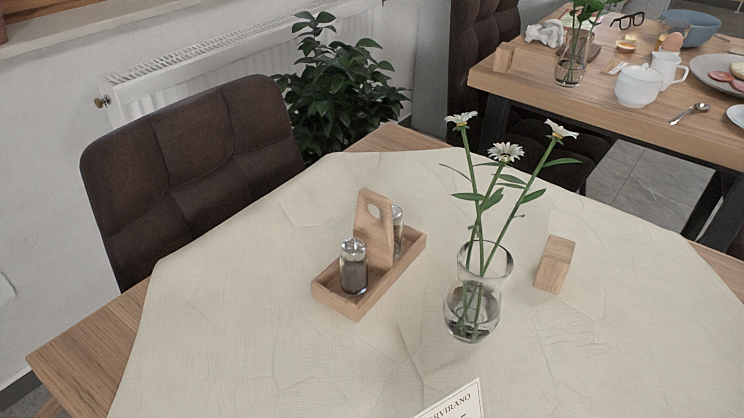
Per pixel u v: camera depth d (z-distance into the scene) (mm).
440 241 737
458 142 1544
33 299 1241
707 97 1143
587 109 1108
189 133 769
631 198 2079
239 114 842
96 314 618
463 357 582
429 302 646
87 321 609
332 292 618
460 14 1371
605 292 667
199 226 843
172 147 760
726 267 712
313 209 787
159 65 1174
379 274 674
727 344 606
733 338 613
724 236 1110
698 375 572
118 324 607
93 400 529
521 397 545
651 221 1965
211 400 532
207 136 796
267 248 716
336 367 567
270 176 931
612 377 567
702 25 1408
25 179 1109
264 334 600
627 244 743
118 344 585
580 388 555
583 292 666
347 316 620
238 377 554
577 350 594
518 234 754
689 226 1726
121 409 520
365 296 614
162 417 516
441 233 751
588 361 583
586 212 798
